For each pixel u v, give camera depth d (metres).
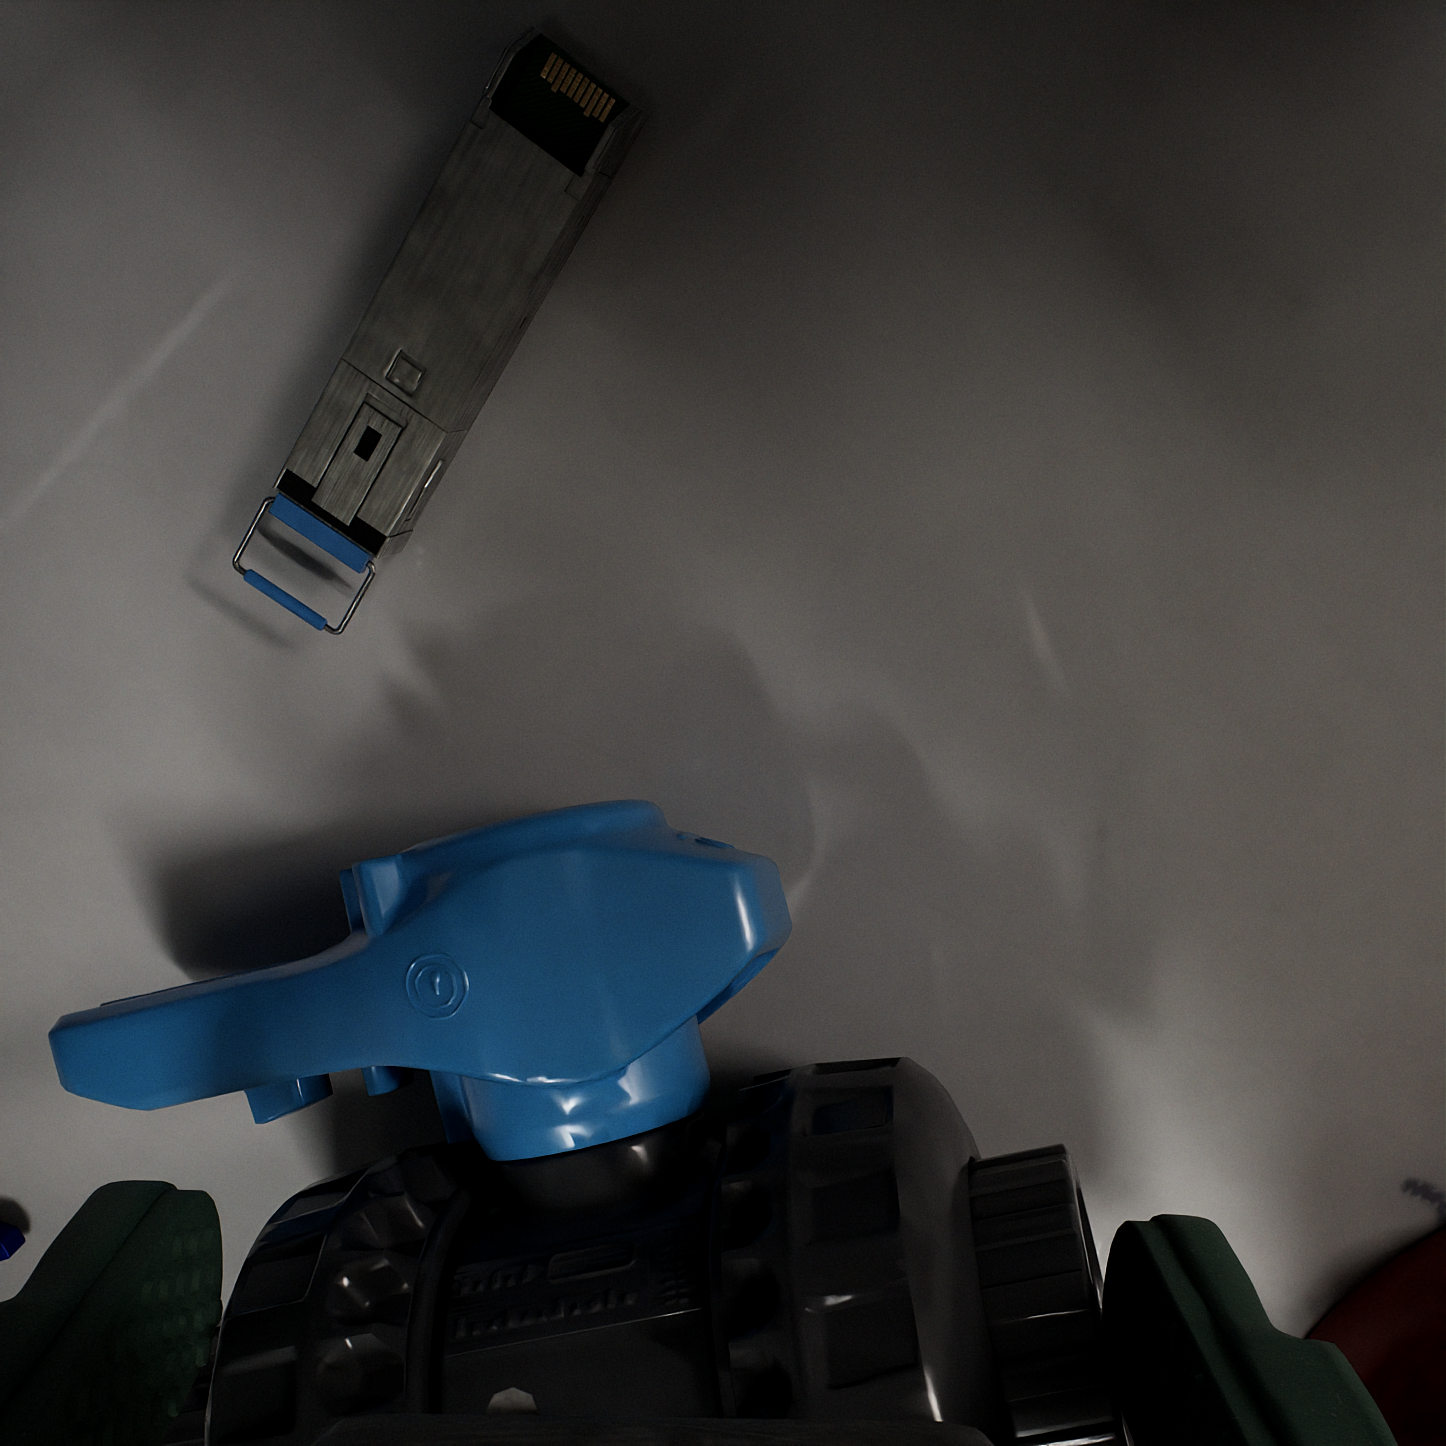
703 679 0.189
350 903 0.172
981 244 0.170
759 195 0.169
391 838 0.198
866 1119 0.163
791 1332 0.147
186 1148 0.215
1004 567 0.183
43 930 0.204
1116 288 0.171
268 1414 0.156
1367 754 0.189
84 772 0.196
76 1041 0.177
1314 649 0.185
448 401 0.170
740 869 0.168
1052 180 0.168
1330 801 0.191
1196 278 0.171
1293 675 0.186
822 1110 0.167
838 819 0.194
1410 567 0.181
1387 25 0.161
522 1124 0.168
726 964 0.167
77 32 0.166
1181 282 0.171
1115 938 0.199
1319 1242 0.214
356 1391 0.158
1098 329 0.173
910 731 0.190
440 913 0.162
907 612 0.185
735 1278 0.153
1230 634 0.184
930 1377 0.146
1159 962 0.200
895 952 0.201
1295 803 0.192
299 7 0.164
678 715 0.190
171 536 0.185
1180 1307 0.150
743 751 0.192
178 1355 0.148
